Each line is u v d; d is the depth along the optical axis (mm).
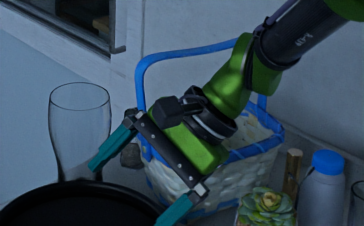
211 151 646
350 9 459
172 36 1141
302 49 557
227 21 1021
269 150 796
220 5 1026
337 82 878
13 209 738
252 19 977
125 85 1284
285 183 858
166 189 802
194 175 652
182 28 1114
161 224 675
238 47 638
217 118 639
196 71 1110
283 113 971
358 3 452
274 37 573
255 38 607
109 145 710
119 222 740
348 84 865
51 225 735
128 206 768
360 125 864
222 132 645
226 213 838
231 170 778
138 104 781
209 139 651
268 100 990
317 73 902
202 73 1099
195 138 654
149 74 1223
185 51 781
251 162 788
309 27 522
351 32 842
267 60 594
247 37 644
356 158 873
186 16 1098
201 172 650
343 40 855
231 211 842
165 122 596
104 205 770
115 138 707
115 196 777
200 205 790
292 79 941
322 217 779
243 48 635
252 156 777
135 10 1198
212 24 1051
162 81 1195
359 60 842
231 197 807
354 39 841
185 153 658
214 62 1068
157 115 604
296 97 943
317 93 910
